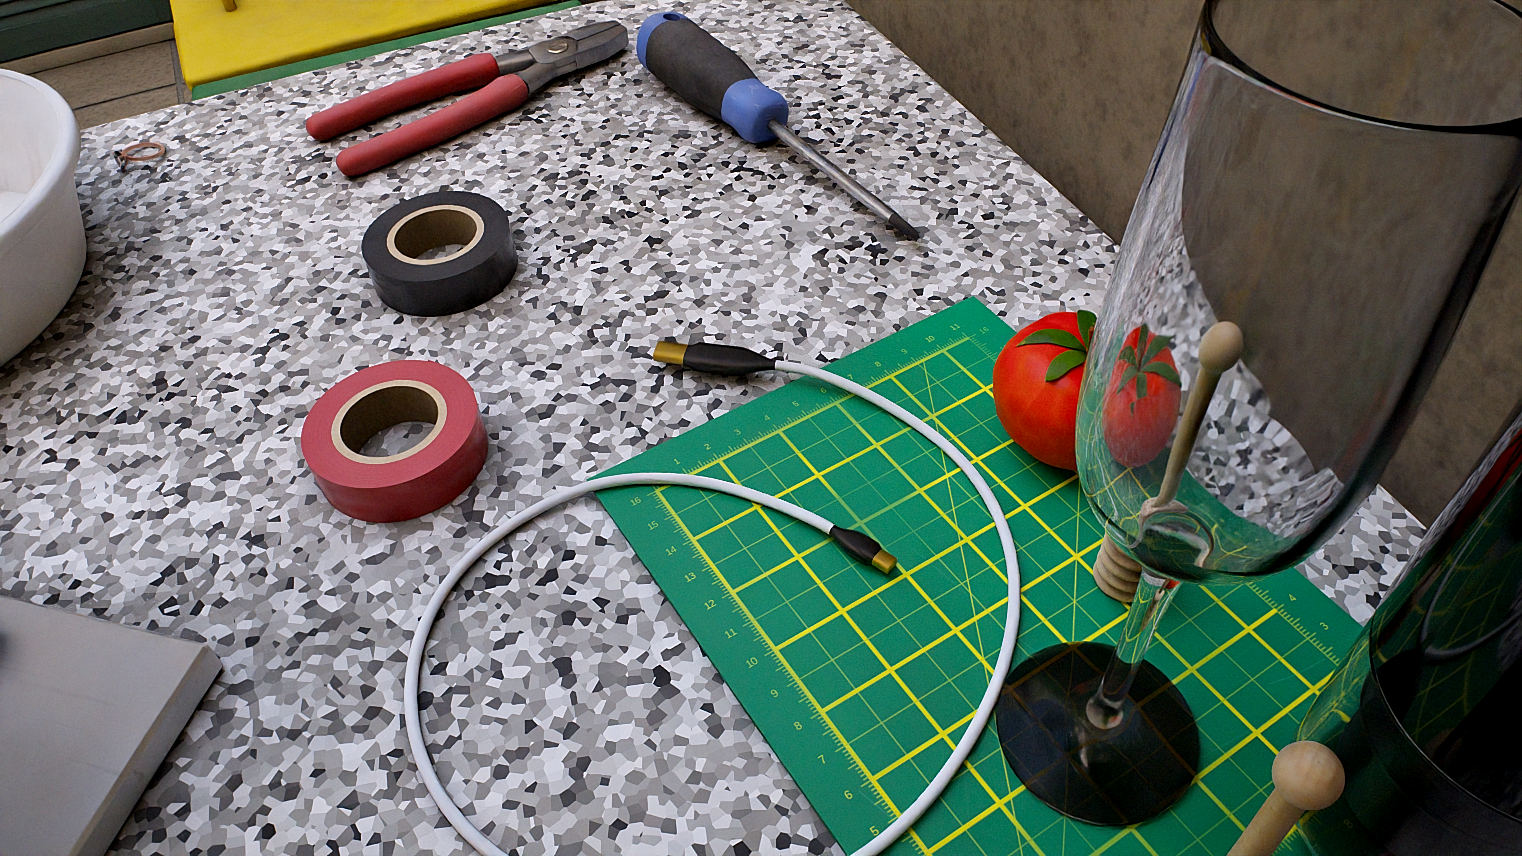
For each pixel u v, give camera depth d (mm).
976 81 626
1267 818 207
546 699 331
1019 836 296
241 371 432
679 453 393
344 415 387
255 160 534
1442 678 219
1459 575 211
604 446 400
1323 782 190
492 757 318
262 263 478
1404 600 233
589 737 322
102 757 305
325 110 539
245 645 346
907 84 565
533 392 419
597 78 577
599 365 429
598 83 573
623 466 389
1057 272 460
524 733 323
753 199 500
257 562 368
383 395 398
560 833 302
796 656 335
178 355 439
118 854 300
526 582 360
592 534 373
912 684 328
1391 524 367
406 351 437
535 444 401
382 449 401
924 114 545
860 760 312
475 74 563
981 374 416
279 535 375
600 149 531
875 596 350
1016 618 338
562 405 414
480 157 529
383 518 376
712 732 322
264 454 401
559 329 443
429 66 591
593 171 519
